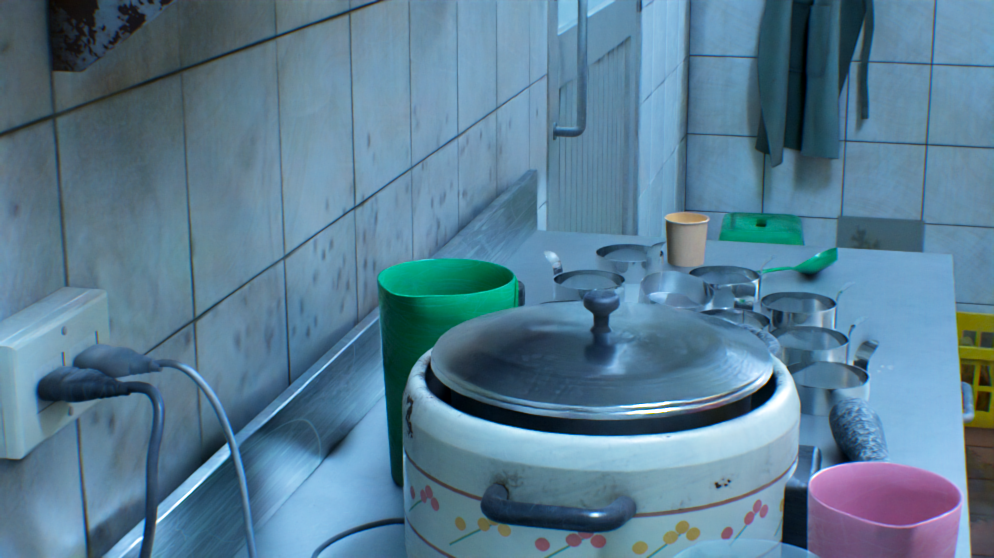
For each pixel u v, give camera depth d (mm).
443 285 1549
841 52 4073
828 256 2179
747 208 4247
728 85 4174
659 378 1157
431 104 1943
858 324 1806
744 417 1153
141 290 1223
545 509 1084
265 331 1473
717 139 4218
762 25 4010
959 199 4112
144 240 1223
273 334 1493
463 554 1171
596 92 3050
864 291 2121
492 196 2263
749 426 1149
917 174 4120
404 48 1825
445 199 2030
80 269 1128
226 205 1369
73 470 1136
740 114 4187
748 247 2335
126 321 1202
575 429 1145
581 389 1143
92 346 1072
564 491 1119
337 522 1434
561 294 2044
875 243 4190
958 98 4047
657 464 1114
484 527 1152
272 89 1452
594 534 1124
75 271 1121
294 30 1502
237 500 1364
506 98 2305
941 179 4109
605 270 2167
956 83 4039
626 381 1150
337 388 1596
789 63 4113
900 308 2048
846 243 4208
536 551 1137
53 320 1031
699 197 4269
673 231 2227
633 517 1121
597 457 1112
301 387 1501
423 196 1935
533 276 2191
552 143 2606
